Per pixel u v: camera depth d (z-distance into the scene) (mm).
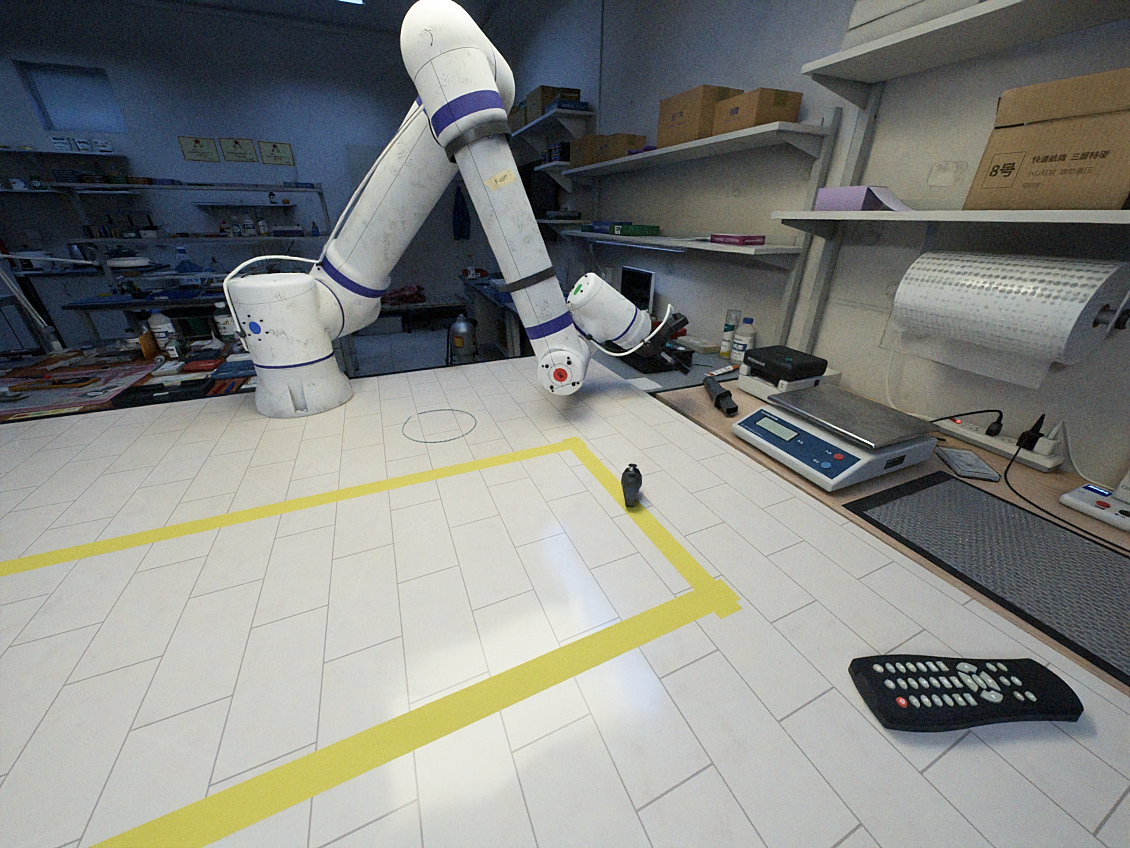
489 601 475
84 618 451
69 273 3671
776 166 1406
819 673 403
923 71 1001
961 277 821
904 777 328
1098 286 666
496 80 750
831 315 1313
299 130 4290
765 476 709
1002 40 796
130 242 2719
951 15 732
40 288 3653
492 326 3915
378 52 4279
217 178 4200
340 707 372
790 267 1352
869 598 483
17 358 1612
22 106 3541
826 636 439
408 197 865
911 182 1060
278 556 535
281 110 4176
